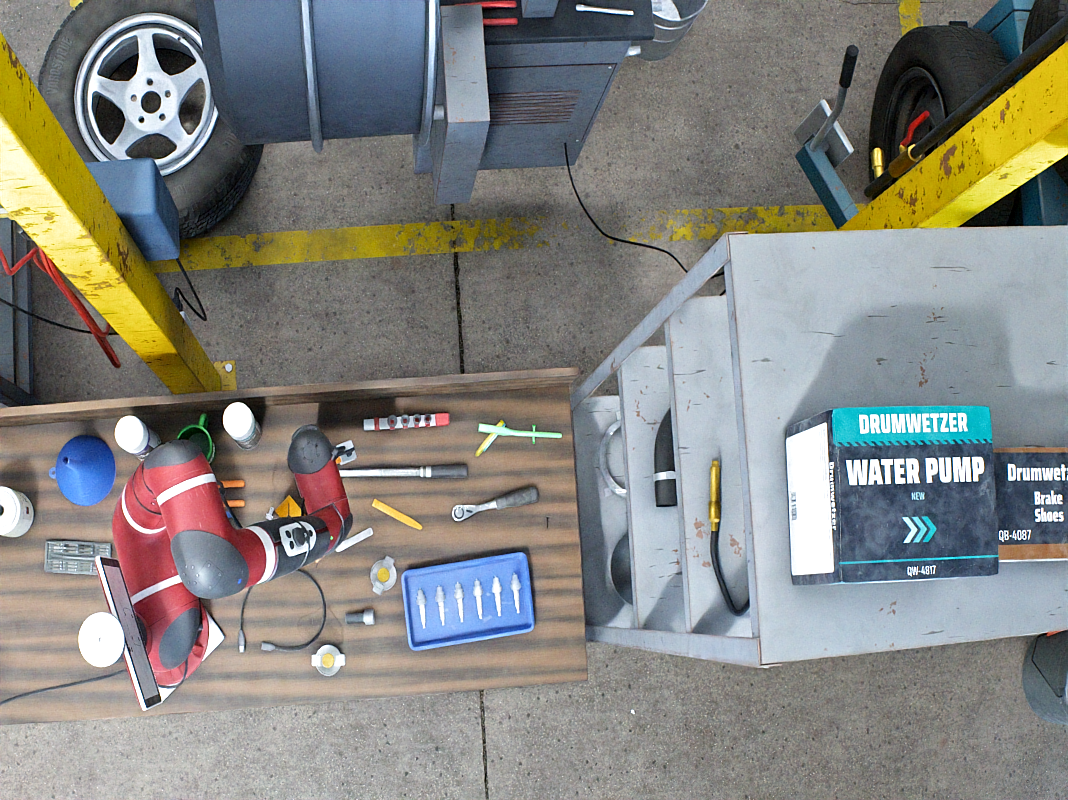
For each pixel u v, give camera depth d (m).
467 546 2.556
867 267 1.582
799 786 3.428
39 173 1.514
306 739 3.381
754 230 3.543
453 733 3.399
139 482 1.903
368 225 3.494
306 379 3.454
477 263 3.500
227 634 2.522
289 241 3.481
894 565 1.382
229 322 3.457
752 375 1.564
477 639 2.513
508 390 2.584
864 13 3.613
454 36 2.492
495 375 2.463
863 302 1.579
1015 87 1.666
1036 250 1.596
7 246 3.223
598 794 3.403
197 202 3.263
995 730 3.465
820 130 3.050
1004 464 1.474
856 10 3.612
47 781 3.341
